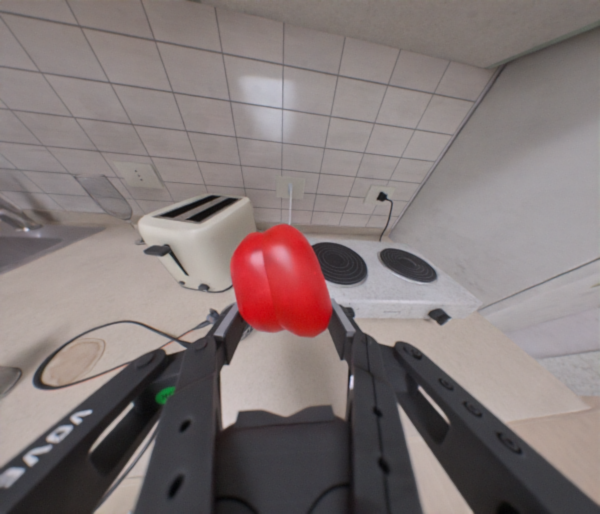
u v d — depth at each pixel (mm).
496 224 344
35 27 264
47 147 383
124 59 295
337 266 333
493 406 215
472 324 329
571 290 277
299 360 240
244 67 313
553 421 803
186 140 393
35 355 213
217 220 255
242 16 271
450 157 444
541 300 305
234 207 317
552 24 225
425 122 401
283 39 292
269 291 74
